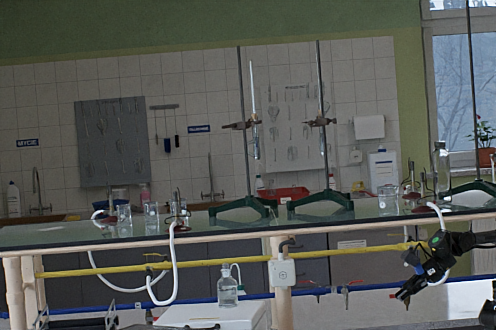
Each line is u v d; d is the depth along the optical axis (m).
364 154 9.764
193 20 9.630
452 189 5.065
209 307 4.630
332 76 9.702
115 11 9.602
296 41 9.672
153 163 9.711
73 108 9.652
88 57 9.625
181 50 9.646
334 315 5.494
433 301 5.614
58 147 9.673
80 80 9.635
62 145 9.673
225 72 9.670
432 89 9.941
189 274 9.171
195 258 9.163
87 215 9.454
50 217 9.569
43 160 9.678
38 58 9.612
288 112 9.694
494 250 9.742
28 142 9.659
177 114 9.685
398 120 9.750
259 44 9.664
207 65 9.660
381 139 9.758
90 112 9.639
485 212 4.760
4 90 9.620
